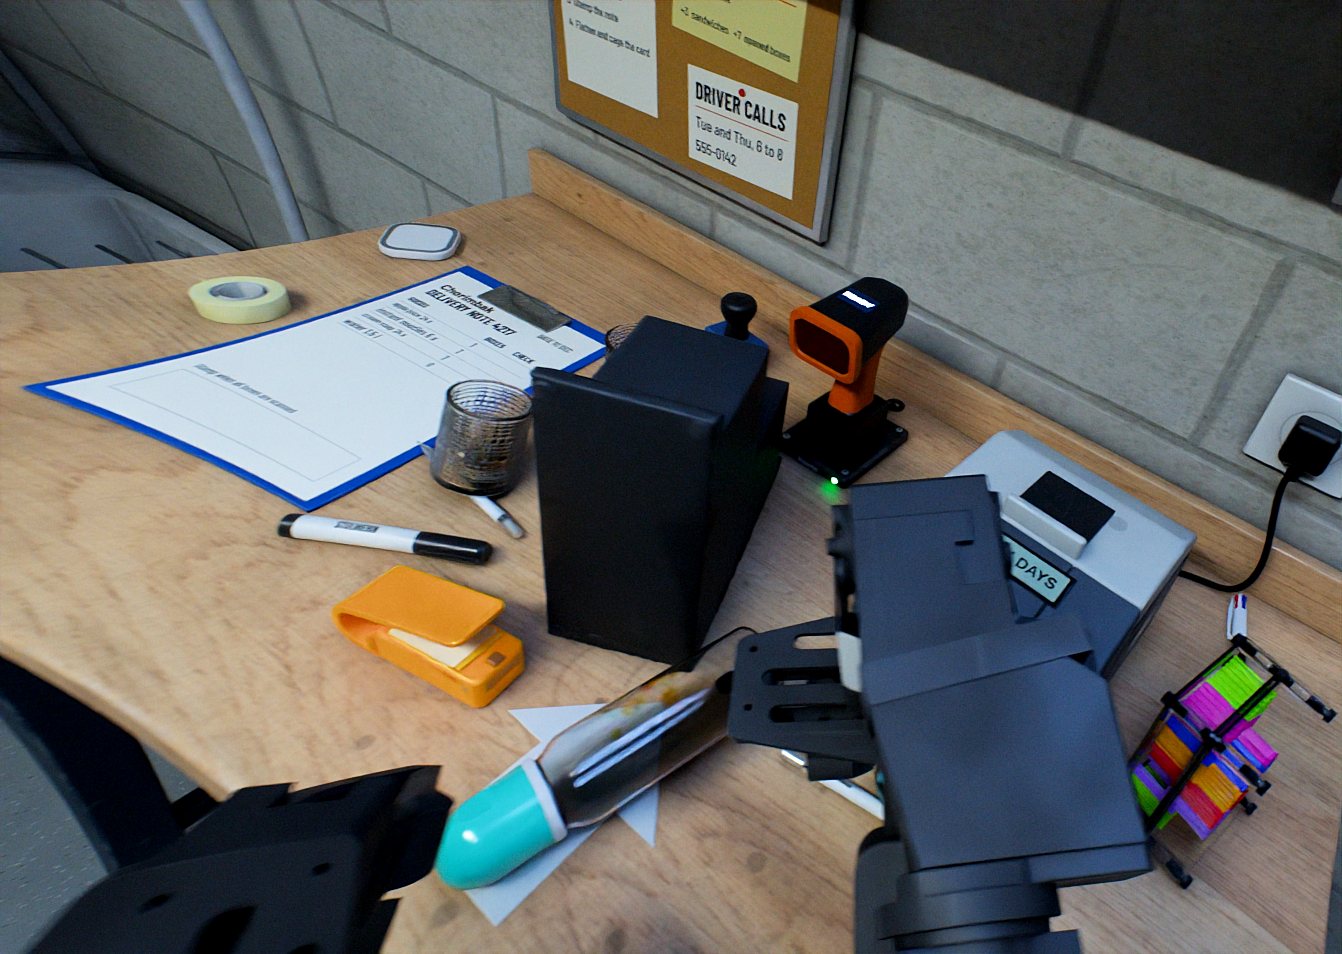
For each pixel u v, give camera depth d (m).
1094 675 0.220
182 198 1.789
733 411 0.497
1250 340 0.684
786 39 0.792
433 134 1.228
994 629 0.227
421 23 1.129
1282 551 0.726
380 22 1.178
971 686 0.218
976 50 0.712
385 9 1.158
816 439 0.792
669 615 0.555
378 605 0.536
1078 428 0.813
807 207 0.864
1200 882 0.539
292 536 0.612
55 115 1.840
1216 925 0.522
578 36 0.947
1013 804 0.202
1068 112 0.689
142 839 1.115
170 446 0.671
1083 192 0.710
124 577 0.584
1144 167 0.673
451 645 0.506
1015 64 0.698
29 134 1.829
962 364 0.860
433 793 0.294
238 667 0.542
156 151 1.733
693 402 0.496
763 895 0.482
